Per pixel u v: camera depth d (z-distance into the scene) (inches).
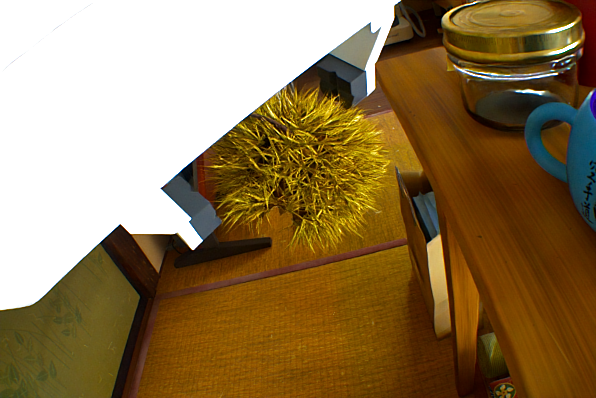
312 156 5.82
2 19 2.22
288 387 37.92
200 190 50.80
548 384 5.77
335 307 44.13
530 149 9.03
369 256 48.51
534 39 9.00
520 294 7.34
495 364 30.34
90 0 2.63
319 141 6.05
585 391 5.39
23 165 2.98
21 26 2.35
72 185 3.44
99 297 44.14
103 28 2.94
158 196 4.76
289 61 4.54
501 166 10.43
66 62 2.88
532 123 8.58
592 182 6.68
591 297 6.65
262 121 5.80
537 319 6.79
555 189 9.12
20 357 30.42
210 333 46.20
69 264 3.92
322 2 4.34
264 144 6.11
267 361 41.05
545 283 7.30
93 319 41.93
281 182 6.00
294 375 38.83
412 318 39.96
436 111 13.64
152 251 57.80
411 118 13.75
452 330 27.28
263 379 39.42
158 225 5.07
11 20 2.27
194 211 5.59
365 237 51.21
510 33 9.16
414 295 42.10
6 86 2.61
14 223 3.17
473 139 11.76
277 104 6.22
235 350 43.30
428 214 34.33
